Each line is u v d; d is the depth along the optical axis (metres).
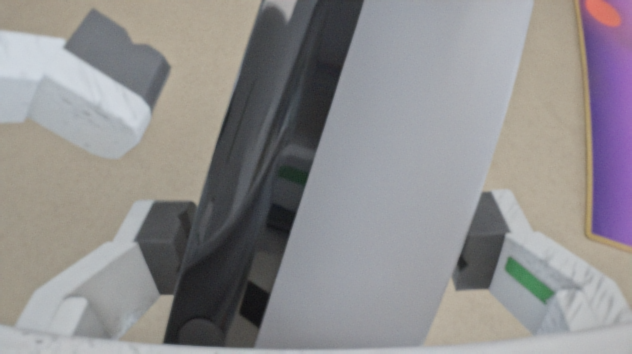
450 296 0.291
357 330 0.084
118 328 0.087
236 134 0.083
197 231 0.085
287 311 0.085
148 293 0.093
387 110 0.081
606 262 0.300
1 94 0.053
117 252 0.084
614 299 0.063
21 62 0.050
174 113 0.368
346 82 0.081
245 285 0.085
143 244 0.088
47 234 0.312
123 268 0.085
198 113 0.368
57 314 0.069
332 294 0.084
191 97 0.377
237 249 0.085
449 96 0.080
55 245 0.307
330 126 0.082
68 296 0.074
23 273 0.295
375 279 0.083
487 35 0.079
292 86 0.082
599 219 0.316
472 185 0.081
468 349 0.053
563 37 0.425
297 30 0.081
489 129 0.080
